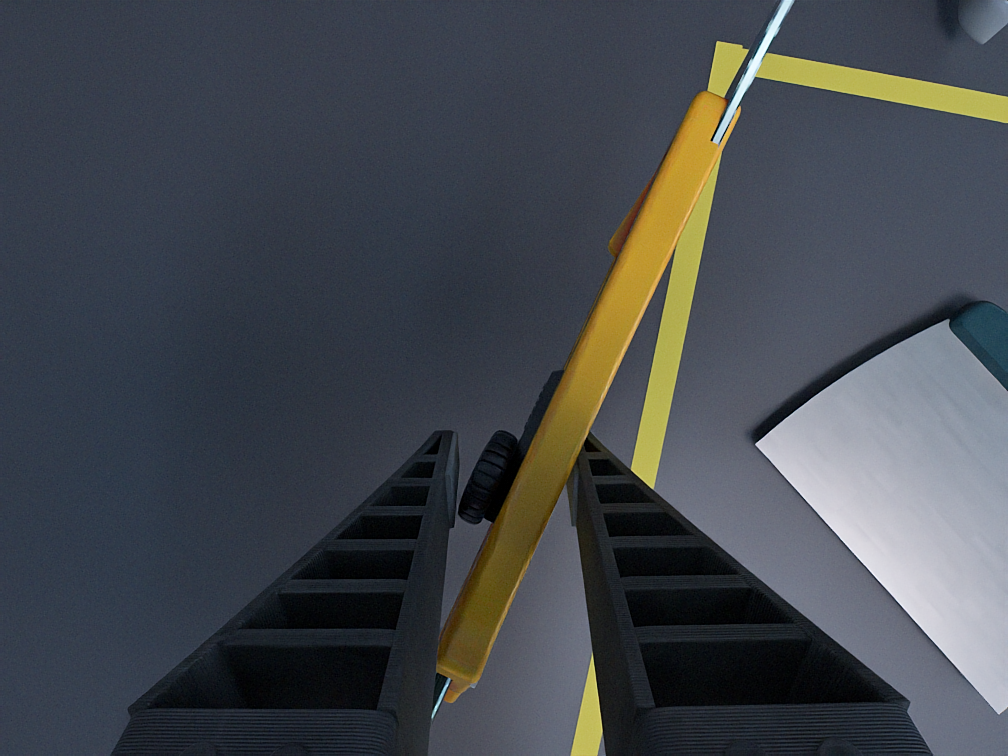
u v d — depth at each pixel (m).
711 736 0.057
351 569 0.088
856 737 0.056
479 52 0.280
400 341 0.280
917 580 0.249
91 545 0.292
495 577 0.105
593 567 0.090
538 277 0.275
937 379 0.250
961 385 0.249
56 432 0.295
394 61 0.283
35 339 0.297
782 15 0.095
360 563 0.088
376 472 0.280
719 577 0.079
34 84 0.300
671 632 0.070
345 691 0.073
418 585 0.078
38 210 0.298
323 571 0.087
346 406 0.282
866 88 0.264
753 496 0.264
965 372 0.249
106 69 0.297
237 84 0.290
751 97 0.268
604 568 0.081
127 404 0.291
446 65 0.281
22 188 0.299
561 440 0.109
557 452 0.108
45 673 0.292
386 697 0.061
